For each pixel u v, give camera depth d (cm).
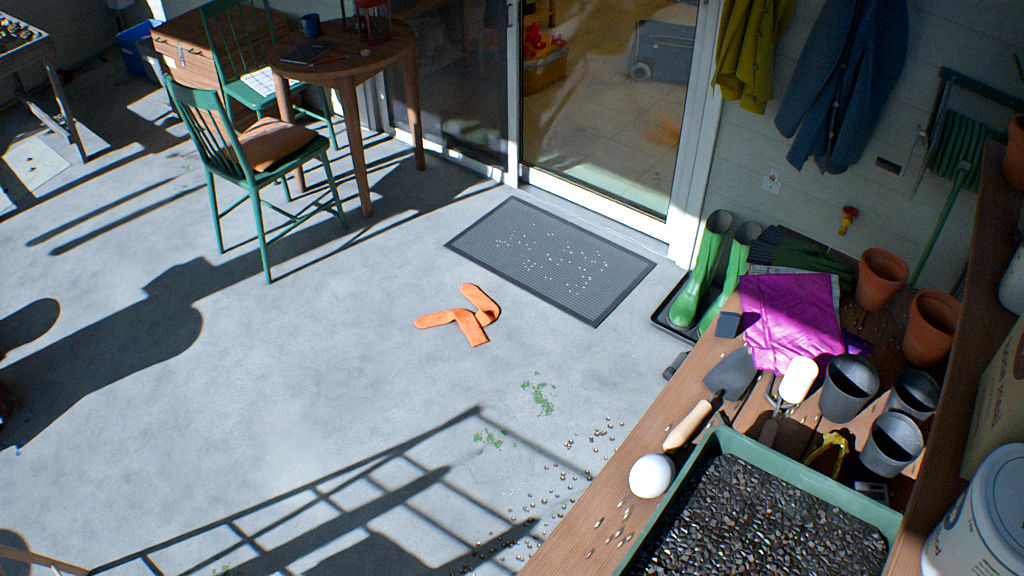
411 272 264.2
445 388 222.1
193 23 323.8
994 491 38.7
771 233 140.1
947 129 141.9
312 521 184.6
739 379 112.0
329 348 234.8
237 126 328.0
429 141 324.3
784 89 195.4
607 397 219.2
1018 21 134.8
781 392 108.0
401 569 174.6
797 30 181.0
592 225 285.8
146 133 358.4
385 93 323.2
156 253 274.7
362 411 214.7
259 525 182.5
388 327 242.4
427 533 183.1
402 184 309.0
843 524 84.4
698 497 89.3
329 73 239.9
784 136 193.3
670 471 93.5
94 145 353.0
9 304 250.1
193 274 264.1
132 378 221.9
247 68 305.1
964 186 146.3
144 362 227.9
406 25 273.5
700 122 223.9
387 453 203.0
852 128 172.3
